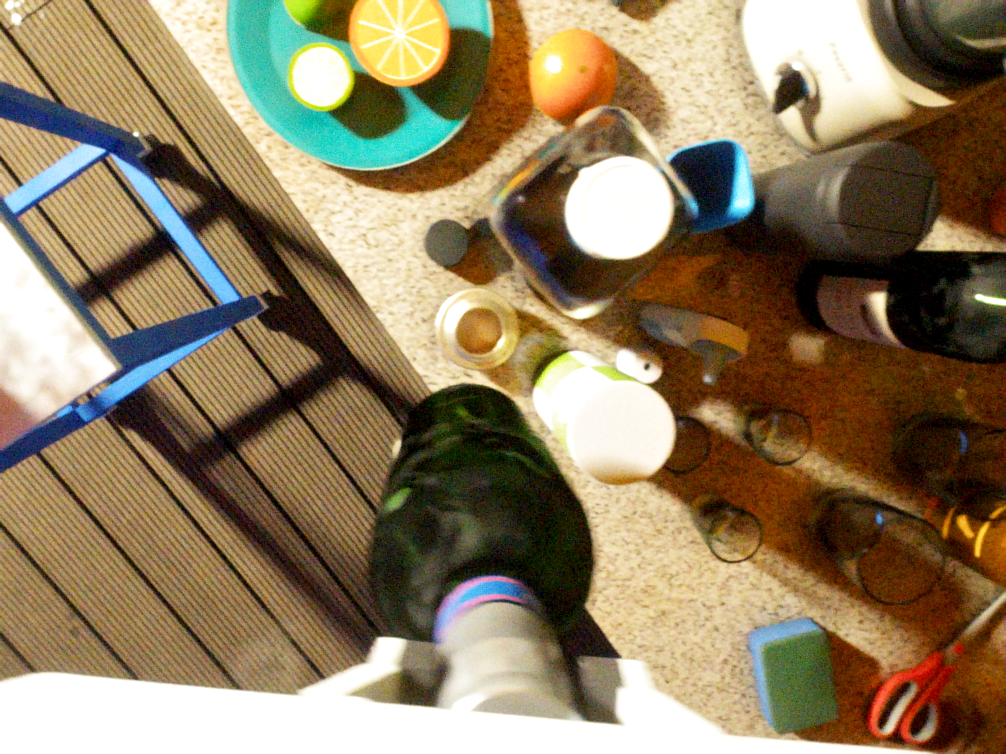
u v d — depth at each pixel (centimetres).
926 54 50.2
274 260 154.3
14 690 13.9
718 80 65.5
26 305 71.7
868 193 48.7
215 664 167.0
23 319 71.8
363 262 65.0
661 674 74.1
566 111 62.6
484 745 13.3
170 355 135.2
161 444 158.1
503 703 16.4
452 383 67.5
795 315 69.6
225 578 164.2
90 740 12.6
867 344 70.7
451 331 62.6
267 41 60.9
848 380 71.1
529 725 14.1
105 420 156.2
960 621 76.5
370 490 164.0
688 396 69.8
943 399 72.4
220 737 13.0
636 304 68.0
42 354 72.5
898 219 49.2
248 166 151.0
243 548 163.3
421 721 13.9
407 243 65.1
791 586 74.0
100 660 164.1
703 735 14.3
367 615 168.7
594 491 70.4
